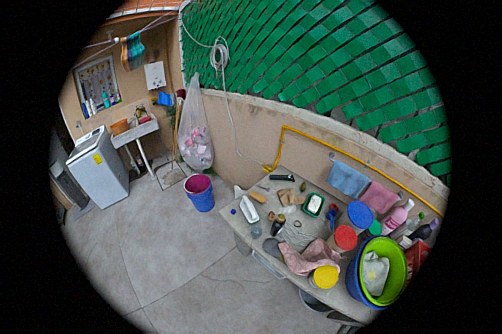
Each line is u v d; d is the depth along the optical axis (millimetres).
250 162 1220
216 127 1396
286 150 862
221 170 1800
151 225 1255
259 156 1090
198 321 559
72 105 756
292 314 633
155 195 1616
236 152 1319
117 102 1397
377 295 205
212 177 1952
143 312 471
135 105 1639
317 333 432
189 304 676
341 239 402
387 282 234
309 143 715
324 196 719
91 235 869
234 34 711
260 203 696
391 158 402
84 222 956
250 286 871
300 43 494
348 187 559
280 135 844
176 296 710
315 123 642
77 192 1036
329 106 559
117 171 1400
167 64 1694
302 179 835
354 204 504
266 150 1000
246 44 696
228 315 643
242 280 916
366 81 379
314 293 329
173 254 1042
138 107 1671
